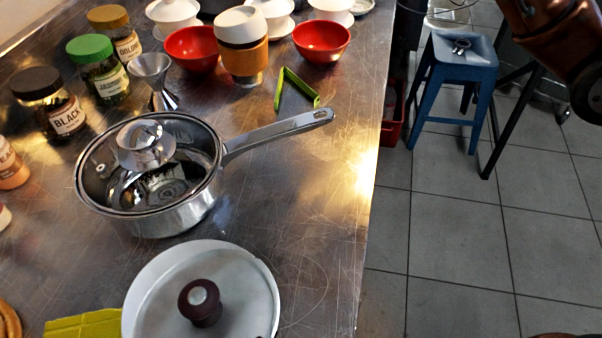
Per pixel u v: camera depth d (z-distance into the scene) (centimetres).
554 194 168.7
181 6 71.5
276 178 55.1
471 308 132.2
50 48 62.6
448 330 126.8
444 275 140.0
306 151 58.9
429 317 129.4
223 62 64.3
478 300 134.3
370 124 63.9
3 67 55.1
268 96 67.2
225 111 64.0
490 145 187.2
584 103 45.1
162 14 70.3
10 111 57.2
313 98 67.3
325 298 43.8
